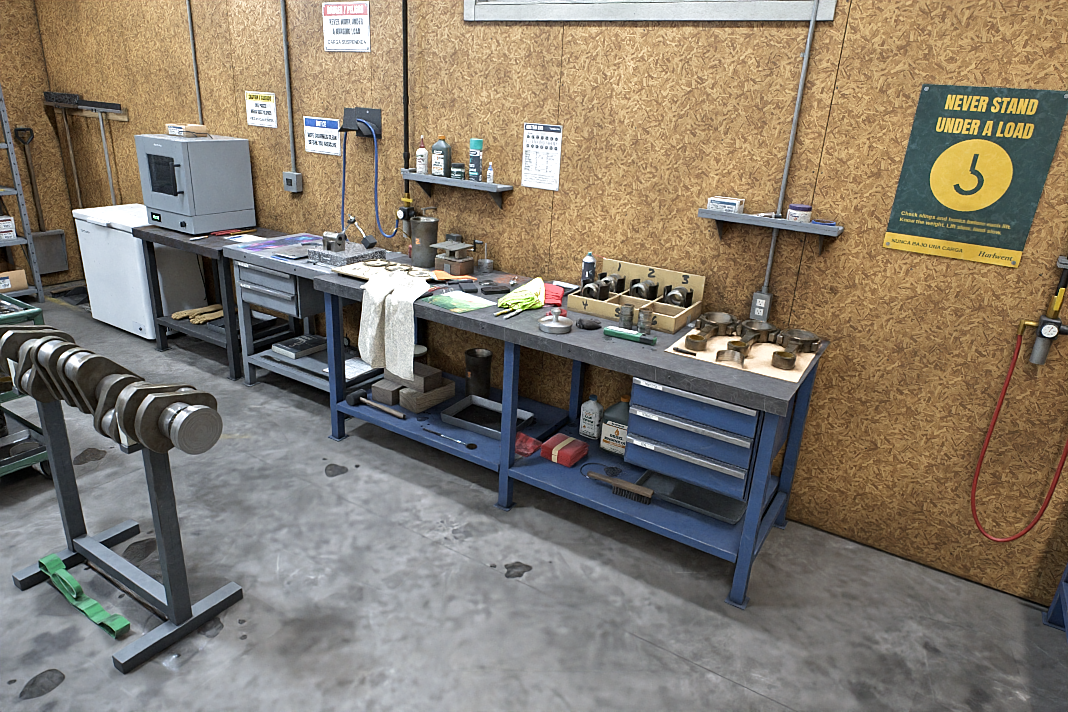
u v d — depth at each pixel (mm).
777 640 2496
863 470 2978
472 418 3546
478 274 3626
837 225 2768
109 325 5162
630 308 2851
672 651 2419
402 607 2550
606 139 3194
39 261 5854
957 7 2377
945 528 2863
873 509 3001
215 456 3481
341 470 3419
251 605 2517
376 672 2264
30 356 2213
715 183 2982
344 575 2697
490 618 2521
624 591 2698
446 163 3613
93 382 2123
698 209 2900
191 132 4193
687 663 2371
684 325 2973
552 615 2553
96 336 4937
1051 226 2403
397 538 2935
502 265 3705
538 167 3421
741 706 2214
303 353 4261
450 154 3620
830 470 3055
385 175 3974
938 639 2545
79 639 2324
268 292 3887
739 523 2796
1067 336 2464
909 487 2895
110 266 4837
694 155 2997
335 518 3044
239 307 4134
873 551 3032
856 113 2626
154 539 2838
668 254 3185
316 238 4319
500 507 3186
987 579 2830
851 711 2219
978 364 2637
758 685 2298
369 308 3236
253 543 2851
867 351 2838
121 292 4854
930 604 2725
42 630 2352
